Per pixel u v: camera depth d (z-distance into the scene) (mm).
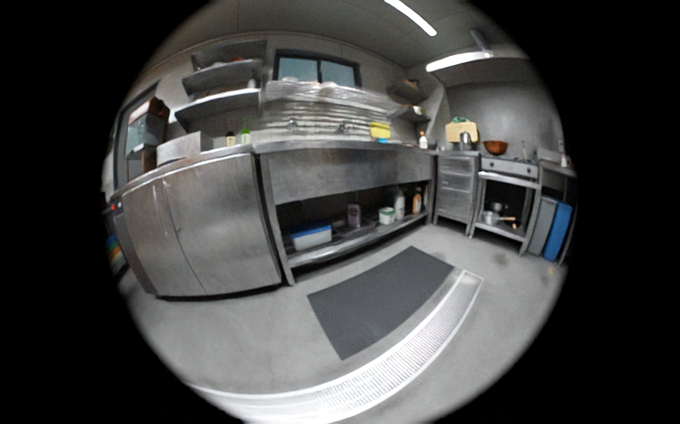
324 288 727
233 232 498
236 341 313
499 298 306
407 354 292
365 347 362
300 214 1281
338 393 165
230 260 503
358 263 936
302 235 815
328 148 694
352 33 864
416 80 1356
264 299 614
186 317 285
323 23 678
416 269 781
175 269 336
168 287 290
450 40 545
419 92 1366
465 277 585
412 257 905
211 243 450
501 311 229
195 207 395
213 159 422
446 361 185
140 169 378
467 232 979
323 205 1373
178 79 348
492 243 764
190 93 490
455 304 443
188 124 610
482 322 257
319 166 672
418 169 1058
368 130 1443
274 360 281
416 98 1565
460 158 916
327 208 1399
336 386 201
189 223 385
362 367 274
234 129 856
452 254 829
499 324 175
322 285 751
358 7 434
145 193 217
